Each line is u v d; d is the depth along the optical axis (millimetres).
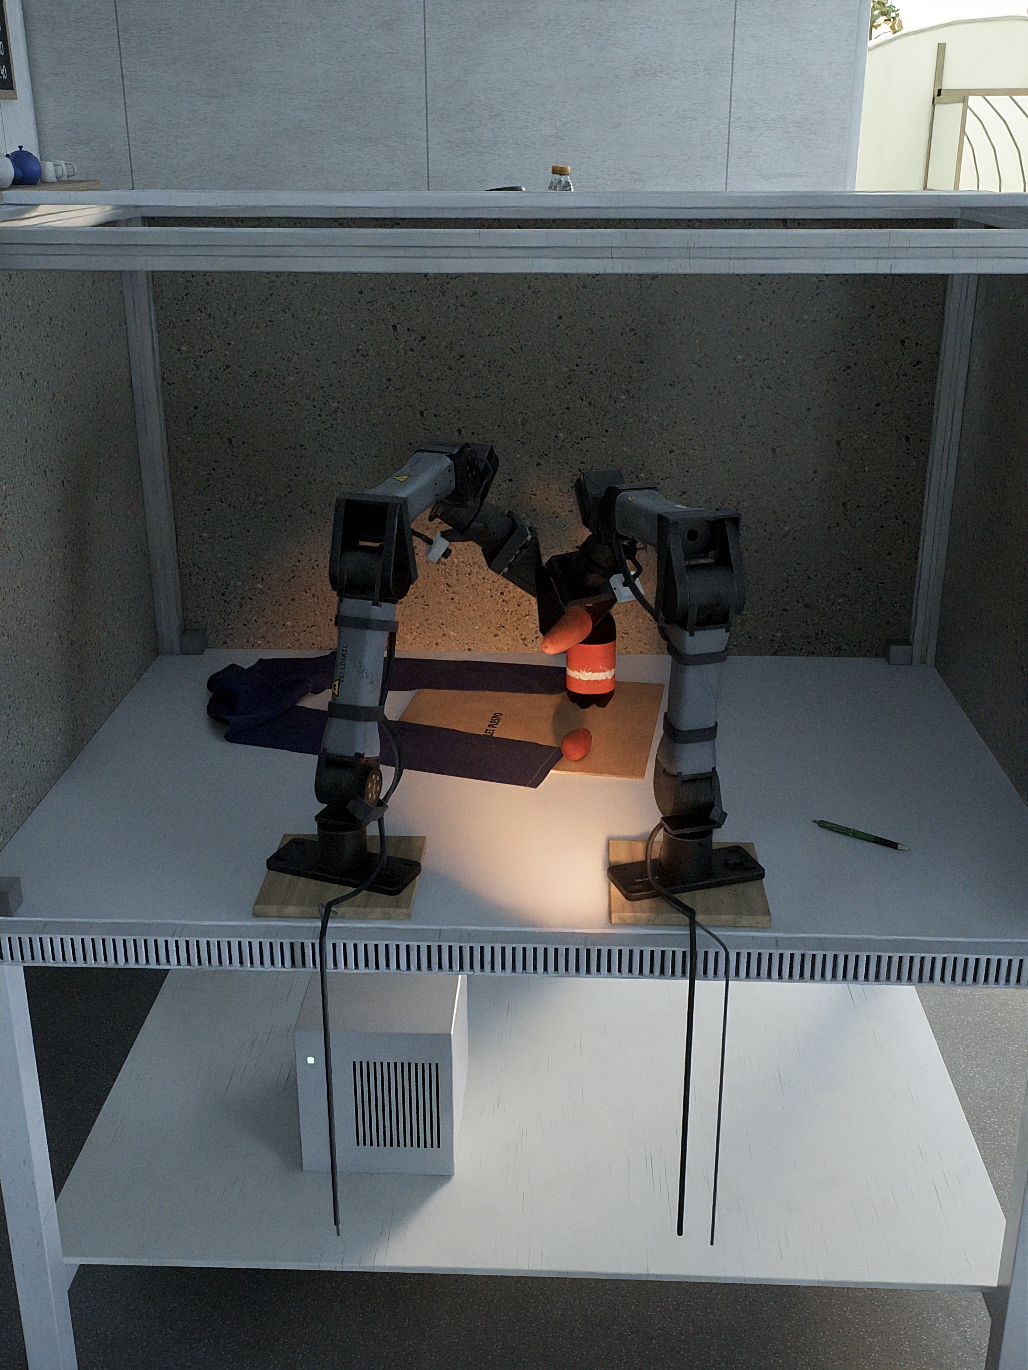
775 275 2351
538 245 1427
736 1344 2147
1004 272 1418
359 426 2468
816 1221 2054
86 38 5412
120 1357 2126
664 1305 2216
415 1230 2036
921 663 2550
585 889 1794
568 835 1931
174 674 2500
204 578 2579
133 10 5373
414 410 2455
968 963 1665
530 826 1956
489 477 1985
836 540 2506
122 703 2374
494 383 2432
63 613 2110
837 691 2425
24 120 5407
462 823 1964
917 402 2415
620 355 2407
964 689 2343
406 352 2420
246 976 2642
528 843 1909
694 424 2443
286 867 1796
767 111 5438
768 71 5388
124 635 2396
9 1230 1915
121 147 5546
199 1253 1996
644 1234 2029
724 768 2133
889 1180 2133
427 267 1439
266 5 5354
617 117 5459
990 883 1810
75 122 5518
